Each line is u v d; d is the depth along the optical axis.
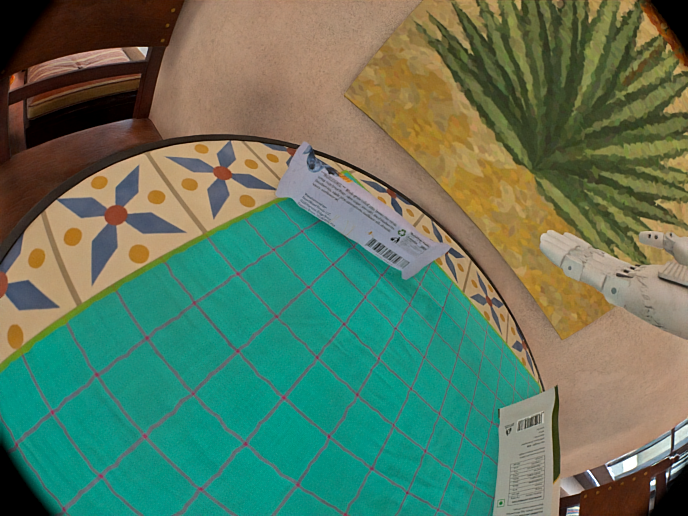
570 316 0.395
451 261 0.394
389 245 0.264
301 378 0.176
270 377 0.164
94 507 0.054
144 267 0.151
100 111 0.580
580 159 0.300
